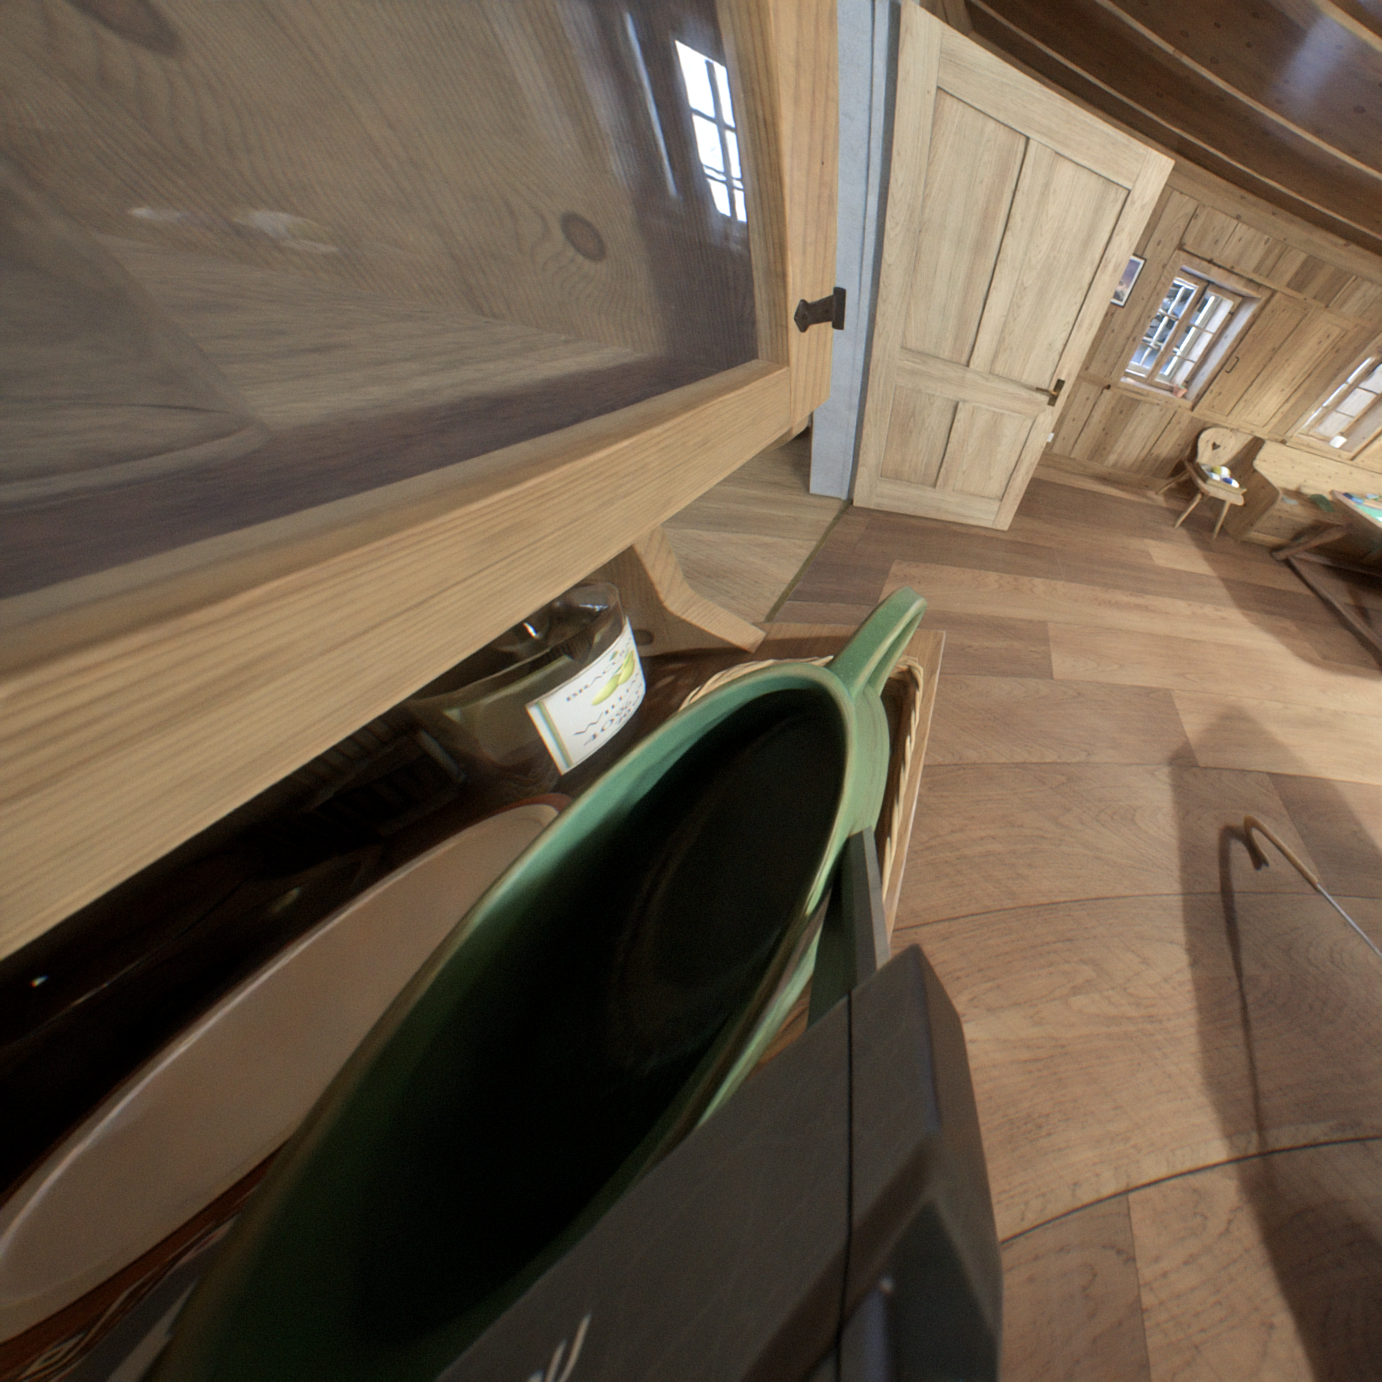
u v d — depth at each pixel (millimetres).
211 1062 232
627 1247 57
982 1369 59
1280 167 1436
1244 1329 687
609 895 134
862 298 1159
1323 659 1862
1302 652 1844
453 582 98
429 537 92
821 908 109
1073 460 2586
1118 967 840
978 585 1472
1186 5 917
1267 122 1183
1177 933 909
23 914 77
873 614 147
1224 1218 727
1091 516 2211
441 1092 90
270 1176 75
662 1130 80
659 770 115
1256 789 1219
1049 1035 757
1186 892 965
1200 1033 829
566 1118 118
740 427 178
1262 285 2016
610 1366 52
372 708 97
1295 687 1635
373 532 88
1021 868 884
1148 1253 685
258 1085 230
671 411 143
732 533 1322
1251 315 2105
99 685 72
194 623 75
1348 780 1378
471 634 106
